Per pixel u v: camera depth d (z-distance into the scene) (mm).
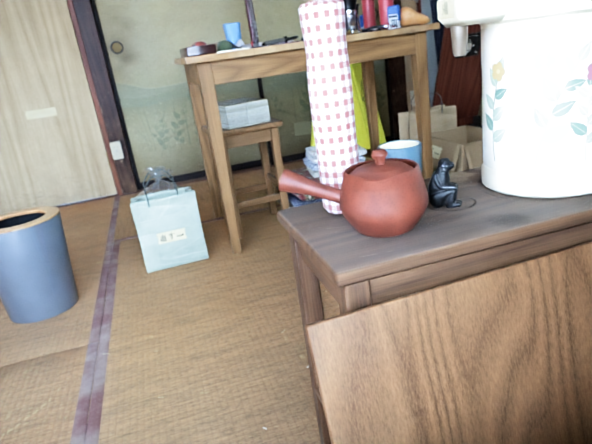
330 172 723
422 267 618
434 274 626
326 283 688
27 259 1528
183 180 3173
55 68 2767
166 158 3108
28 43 2699
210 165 2287
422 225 666
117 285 1787
